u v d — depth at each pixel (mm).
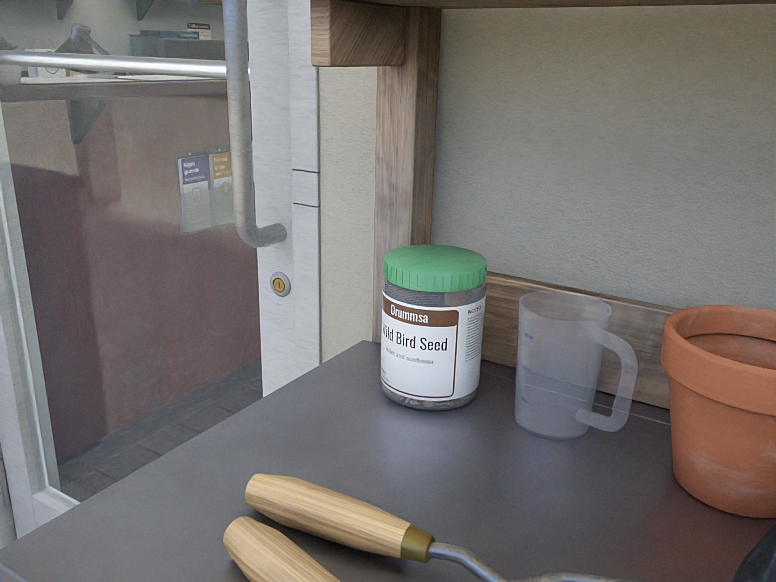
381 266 707
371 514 422
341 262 807
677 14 554
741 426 441
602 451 545
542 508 475
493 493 490
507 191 672
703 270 595
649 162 595
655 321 594
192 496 479
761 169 552
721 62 547
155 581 403
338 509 427
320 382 645
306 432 561
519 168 659
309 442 547
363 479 502
